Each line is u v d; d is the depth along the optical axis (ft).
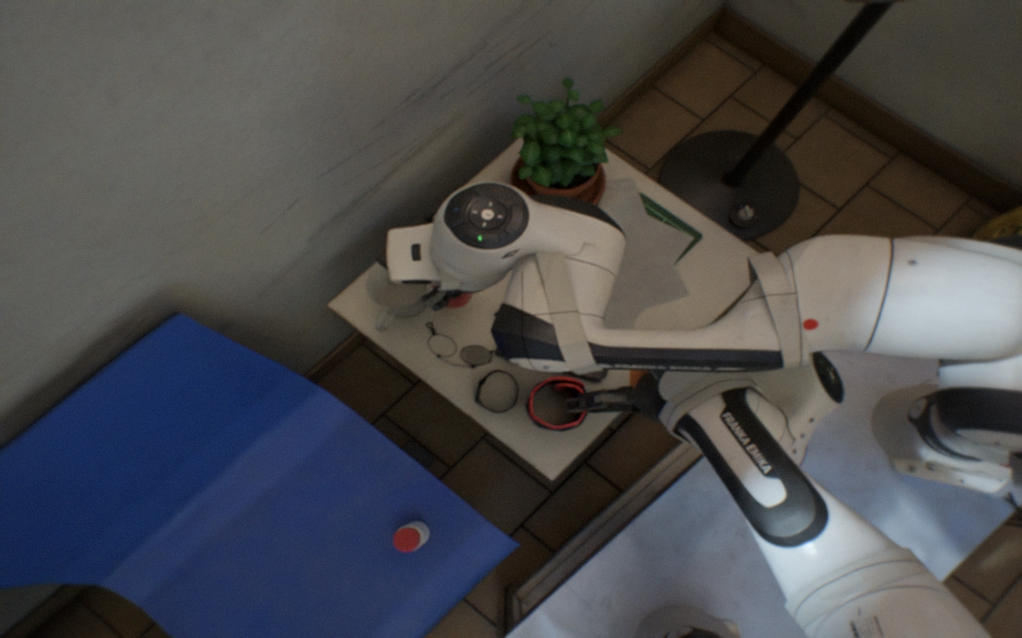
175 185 2.384
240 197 2.724
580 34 4.018
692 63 6.053
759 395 2.405
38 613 4.735
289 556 3.767
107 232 2.315
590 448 5.277
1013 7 4.381
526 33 3.487
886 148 5.869
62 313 2.470
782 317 1.920
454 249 2.057
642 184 3.887
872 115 5.719
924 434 3.525
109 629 4.978
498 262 2.102
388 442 3.889
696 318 3.706
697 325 3.697
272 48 2.223
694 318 3.706
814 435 3.914
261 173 2.704
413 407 5.345
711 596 3.714
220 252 2.927
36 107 1.772
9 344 2.395
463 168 4.252
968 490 3.849
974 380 2.013
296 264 3.551
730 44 6.097
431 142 3.627
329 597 3.699
